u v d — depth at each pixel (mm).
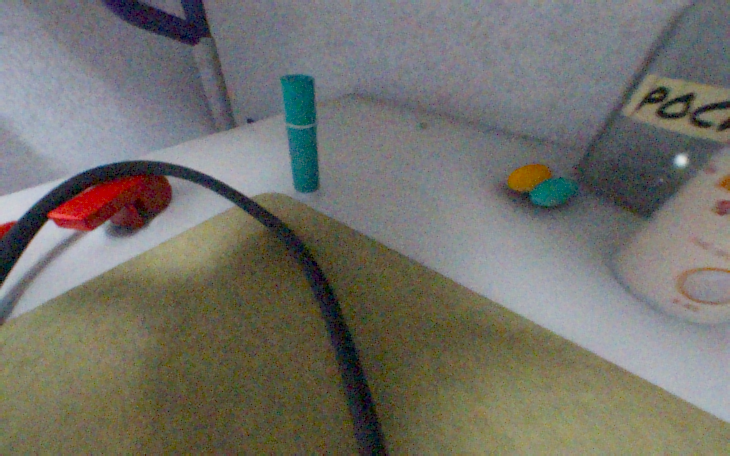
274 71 436
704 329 106
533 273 125
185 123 552
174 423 72
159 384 79
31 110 382
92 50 405
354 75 354
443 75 290
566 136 254
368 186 178
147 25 311
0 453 66
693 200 98
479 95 280
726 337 104
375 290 110
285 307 101
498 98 271
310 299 105
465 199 171
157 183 141
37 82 375
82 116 426
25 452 66
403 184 182
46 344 87
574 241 144
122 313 96
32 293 104
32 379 79
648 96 149
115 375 81
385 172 194
